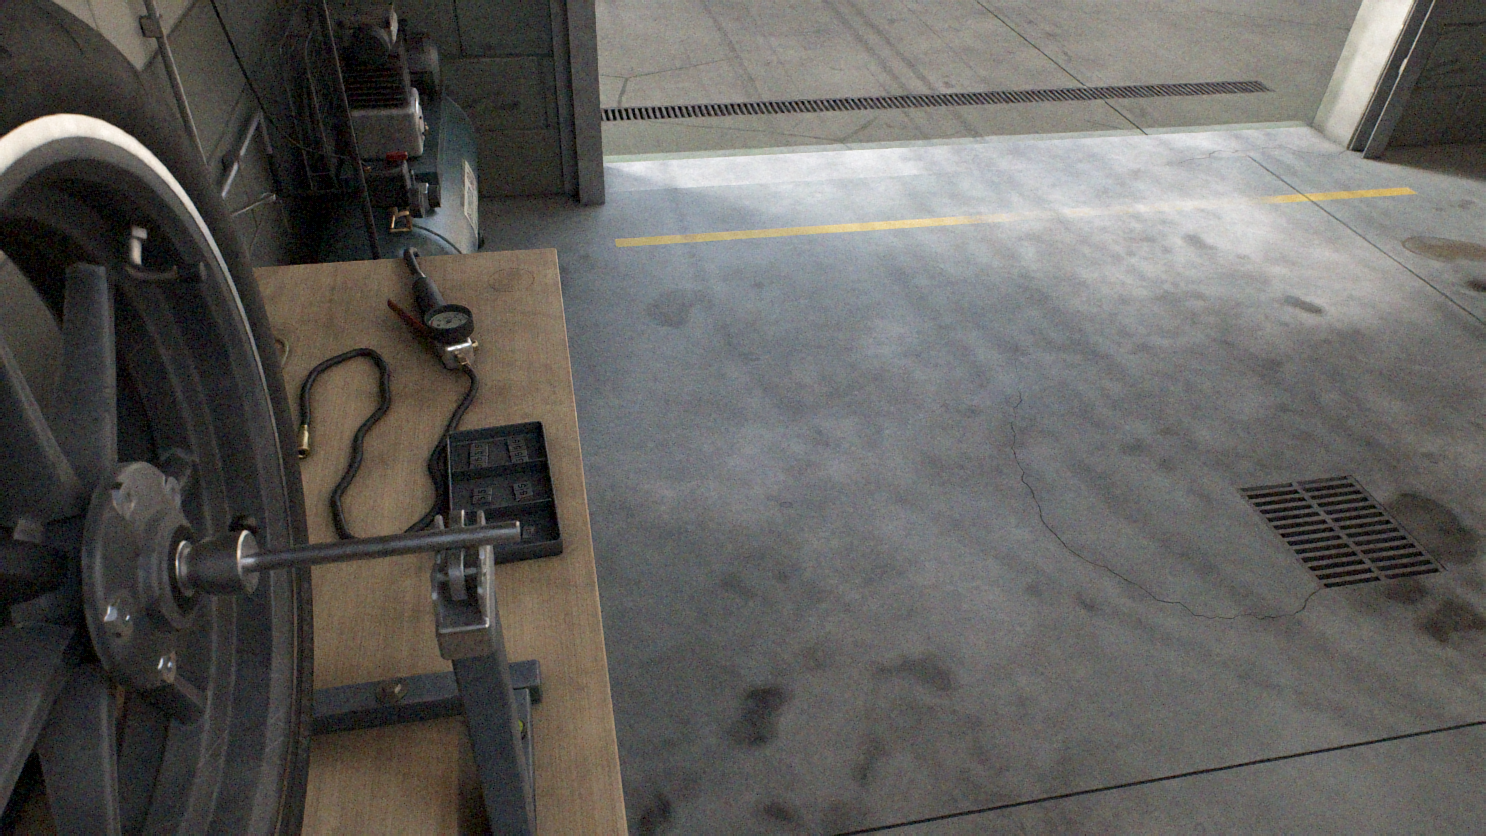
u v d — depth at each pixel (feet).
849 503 7.007
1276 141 12.366
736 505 6.953
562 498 3.552
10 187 1.310
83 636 1.610
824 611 6.232
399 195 6.810
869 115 12.584
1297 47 15.284
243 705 2.249
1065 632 6.165
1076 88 13.585
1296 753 5.547
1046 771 5.407
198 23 5.954
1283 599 6.439
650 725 5.549
